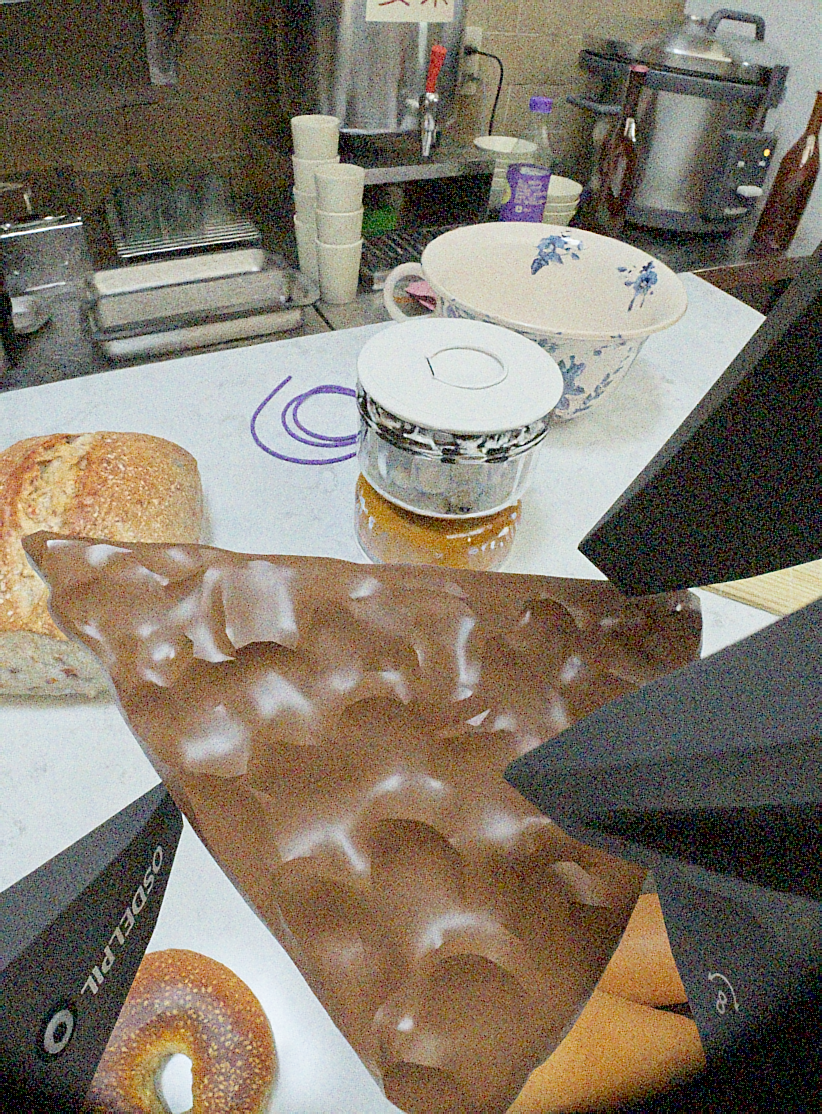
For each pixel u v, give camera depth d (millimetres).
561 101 1339
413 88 862
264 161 1061
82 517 350
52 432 564
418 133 853
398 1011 67
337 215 754
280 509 495
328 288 827
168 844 89
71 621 85
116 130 1043
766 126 968
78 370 704
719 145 964
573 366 500
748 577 73
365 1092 226
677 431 75
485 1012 67
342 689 82
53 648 330
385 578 89
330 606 85
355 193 746
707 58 879
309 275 891
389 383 368
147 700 81
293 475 526
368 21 794
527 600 87
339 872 72
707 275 992
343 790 78
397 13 789
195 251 907
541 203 926
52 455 388
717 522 72
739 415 66
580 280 627
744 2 1104
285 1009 252
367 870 73
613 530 79
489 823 75
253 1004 239
